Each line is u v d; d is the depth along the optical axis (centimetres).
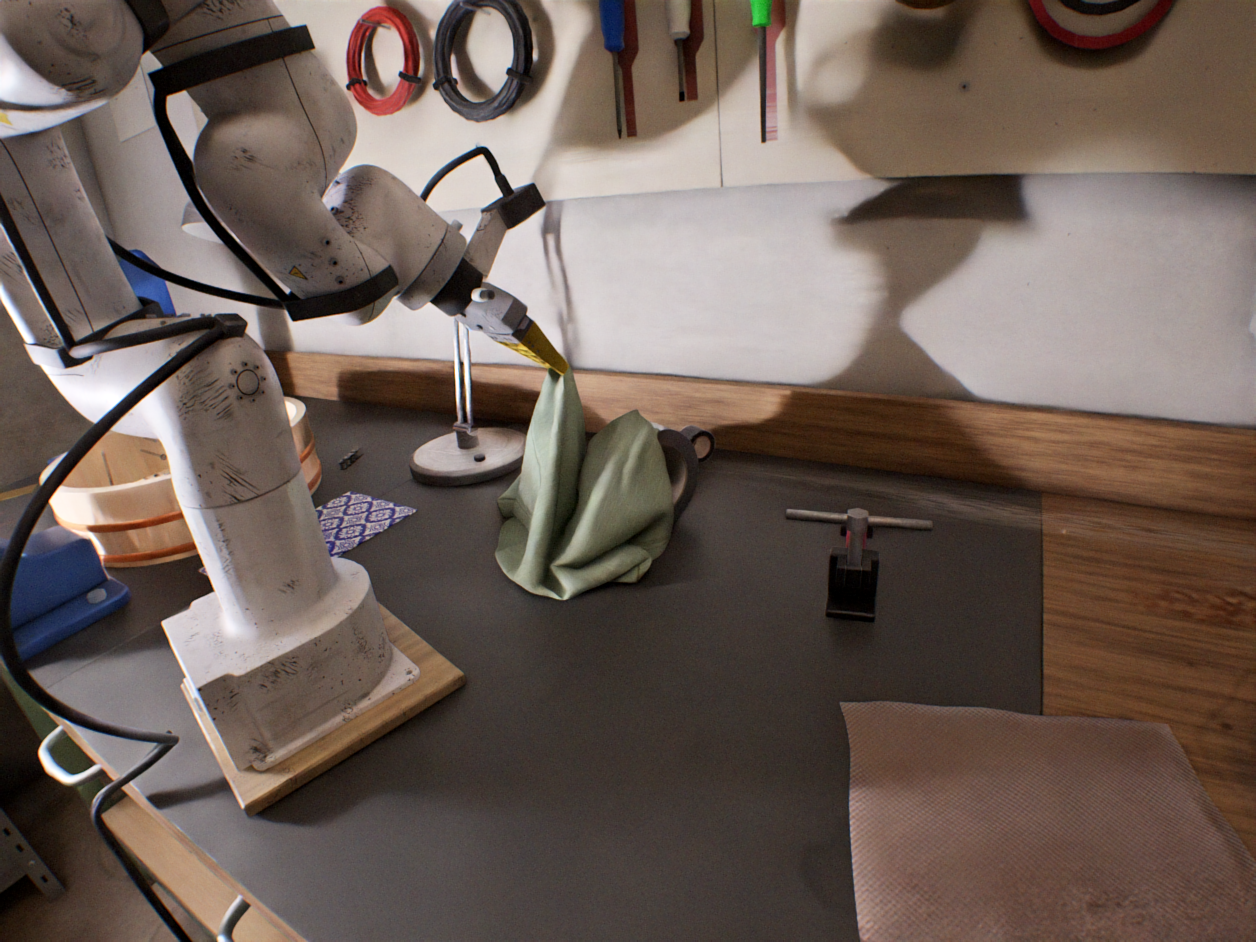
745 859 34.8
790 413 79.7
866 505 69.6
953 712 42.2
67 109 29.5
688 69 68.9
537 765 42.1
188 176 38.7
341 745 43.2
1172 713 39.6
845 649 49.5
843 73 61.7
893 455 75.3
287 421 41.8
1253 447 56.2
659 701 46.5
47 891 117.7
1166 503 62.2
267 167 38.1
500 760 42.8
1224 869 29.4
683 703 46.1
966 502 68.0
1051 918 29.1
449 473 83.7
